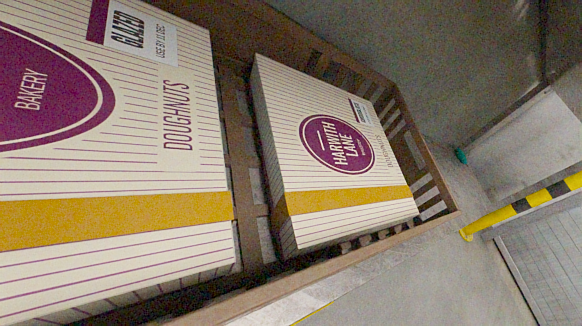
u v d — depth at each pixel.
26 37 0.128
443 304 0.757
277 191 0.215
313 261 0.252
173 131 0.159
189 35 0.210
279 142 0.223
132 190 0.128
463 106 0.829
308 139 0.256
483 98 0.841
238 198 0.219
